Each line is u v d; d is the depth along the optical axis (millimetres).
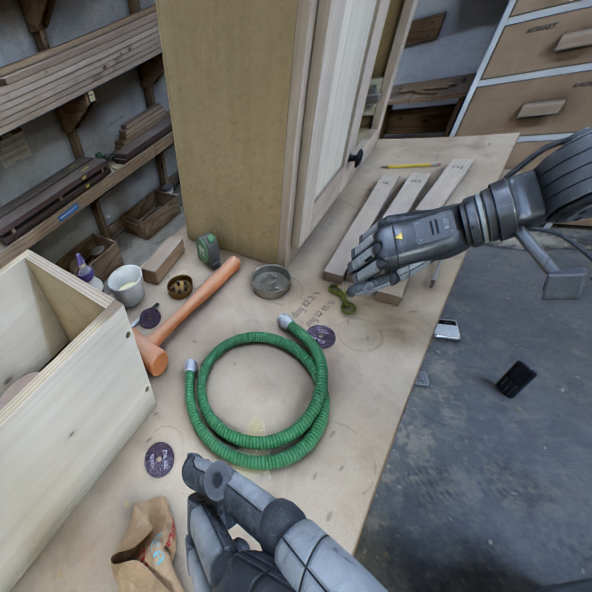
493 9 1751
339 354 518
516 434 1053
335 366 506
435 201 679
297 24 442
